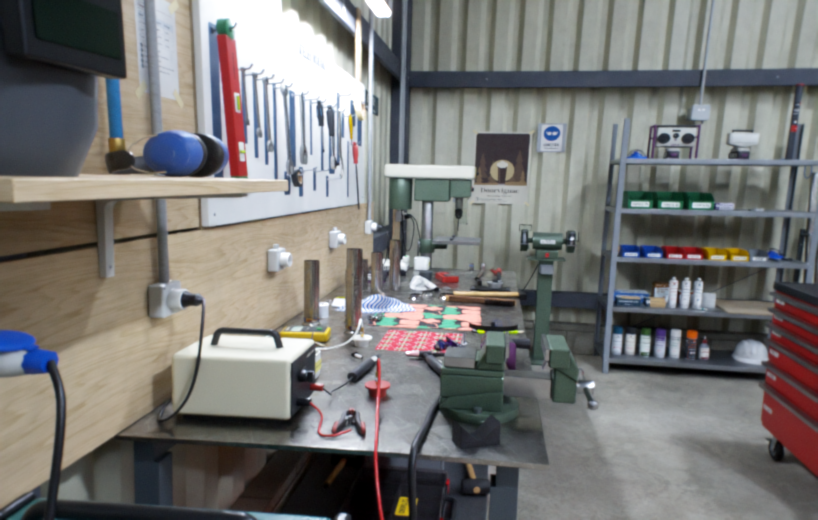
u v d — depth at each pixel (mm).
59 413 729
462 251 4924
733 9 4457
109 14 652
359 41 3003
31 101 607
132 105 1209
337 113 2588
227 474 2098
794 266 4130
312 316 2091
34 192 545
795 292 2830
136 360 1265
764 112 4515
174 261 1386
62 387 741
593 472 2908
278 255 1928
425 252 3878
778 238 4641
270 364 1250
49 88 619
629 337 4446
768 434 3431
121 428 1231
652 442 3264
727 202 4642
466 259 4931
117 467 1463
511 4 4599
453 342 1863
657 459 3070
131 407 1259
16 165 621
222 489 2097
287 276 2123
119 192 661
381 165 4467
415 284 2817
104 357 1163
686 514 2583
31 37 571
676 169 4679
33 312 983
